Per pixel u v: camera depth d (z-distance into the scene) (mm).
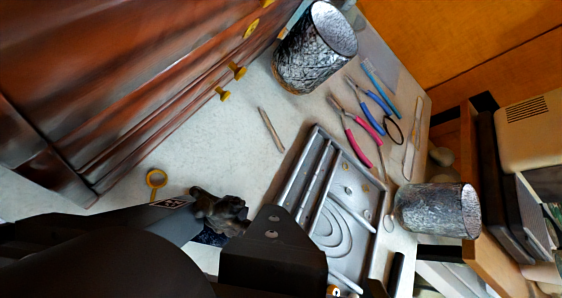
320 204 248
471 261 306
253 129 242
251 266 69
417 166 412
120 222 86
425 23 456
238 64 199
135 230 59
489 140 419
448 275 450
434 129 618
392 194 345
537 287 394
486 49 444
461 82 506
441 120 534
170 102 118
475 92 508
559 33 386
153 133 137
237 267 69
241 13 106
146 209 122
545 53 412
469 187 295
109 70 57
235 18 104
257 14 129
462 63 479
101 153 93
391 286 275
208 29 88
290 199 236
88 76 52
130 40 55
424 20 454
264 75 273
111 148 98
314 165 268
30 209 137
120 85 66
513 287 340
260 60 277
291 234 105
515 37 414
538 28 393
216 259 185
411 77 517
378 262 286
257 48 218
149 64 71
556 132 344
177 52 81
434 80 527
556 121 354
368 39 450
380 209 302
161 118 127
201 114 215
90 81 54
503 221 325
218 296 59
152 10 53
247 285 69
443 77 514
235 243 77
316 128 278
